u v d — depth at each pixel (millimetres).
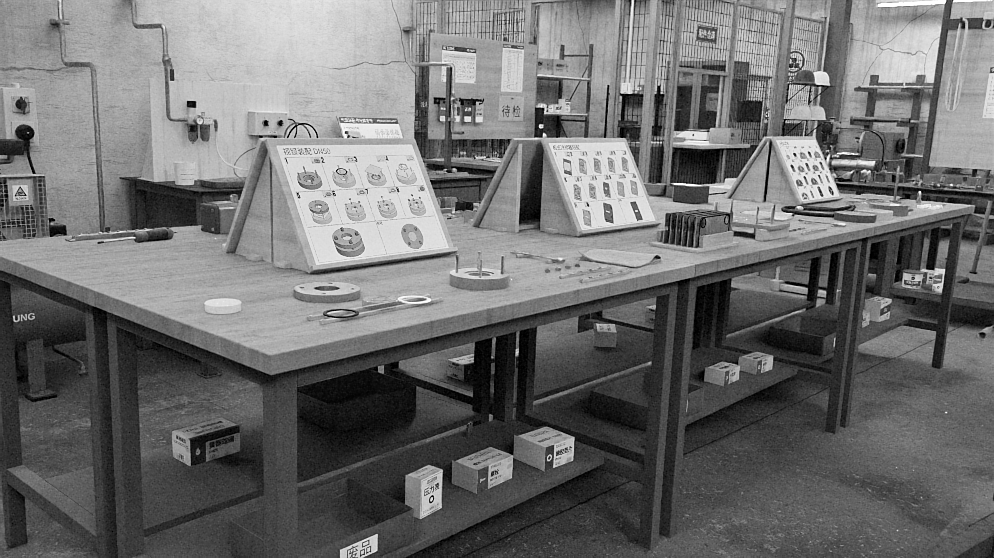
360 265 2078
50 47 3734
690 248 2513
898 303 5851
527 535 2499
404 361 4119
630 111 11956
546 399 3661
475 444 2567
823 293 5895
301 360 1407
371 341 1512
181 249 2241
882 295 5467
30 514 2526
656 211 3495
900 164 7792
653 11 7036
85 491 2184
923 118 9533
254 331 1490
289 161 2044
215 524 2037
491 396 2993
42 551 2329
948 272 4270
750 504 2756
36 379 3472
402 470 2368
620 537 2510
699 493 2819
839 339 3338
